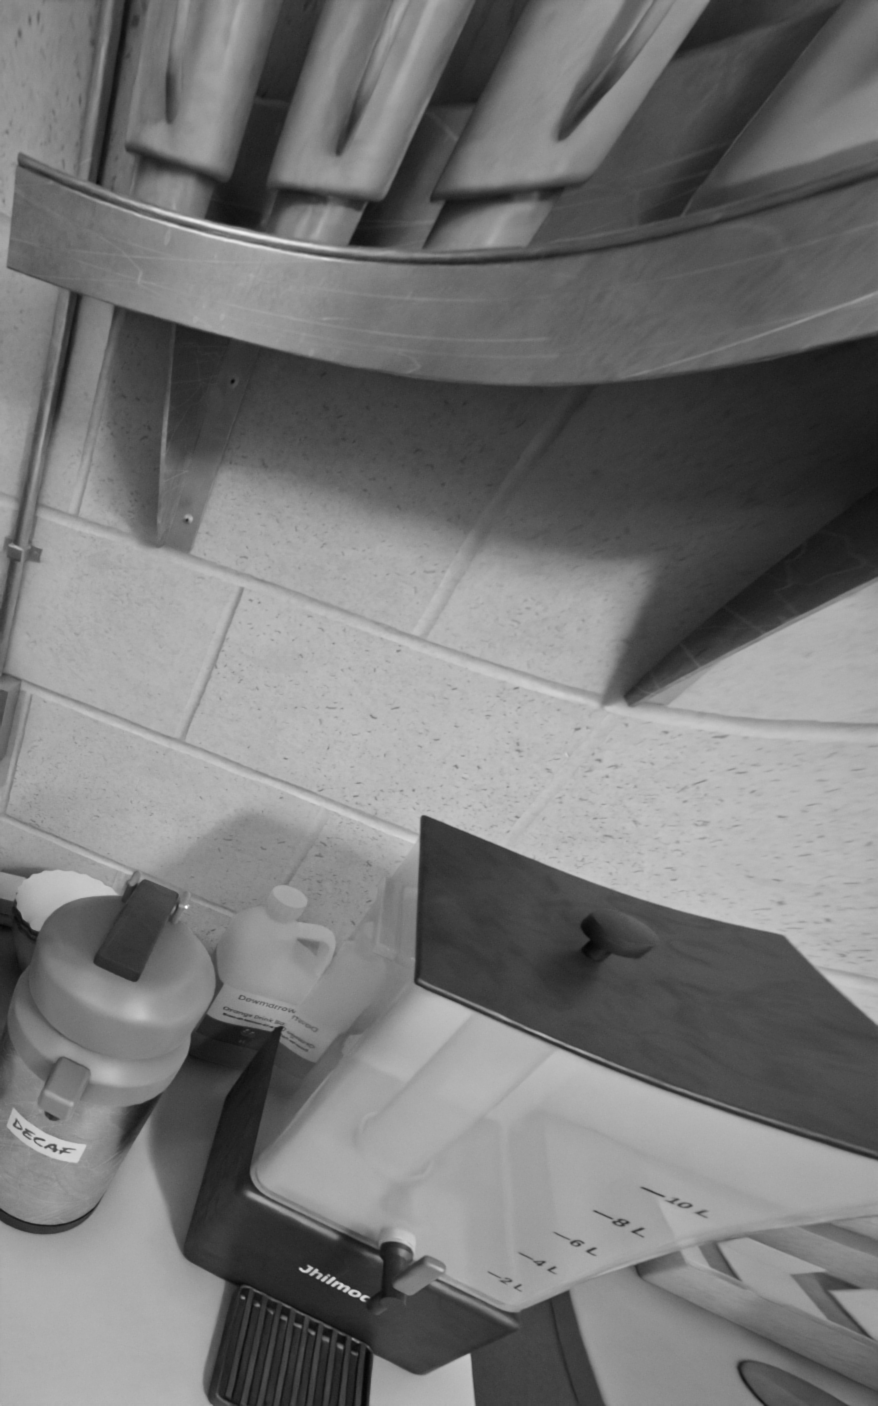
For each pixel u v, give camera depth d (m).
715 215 0.441
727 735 0.724
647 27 0.471
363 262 0.468
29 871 1.154
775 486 0.648
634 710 0.730
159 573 0.832
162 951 0.558
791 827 0.752
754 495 0.651
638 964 0.532
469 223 0.517
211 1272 0.754
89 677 0.936
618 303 0.453
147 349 0.717
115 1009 0.529
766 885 0.783
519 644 0.732
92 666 0.926
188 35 0.524
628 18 0.486
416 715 0.808
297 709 0.857
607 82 0.479
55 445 0.797
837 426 0.634
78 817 1.061
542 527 0.681
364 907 0.965
